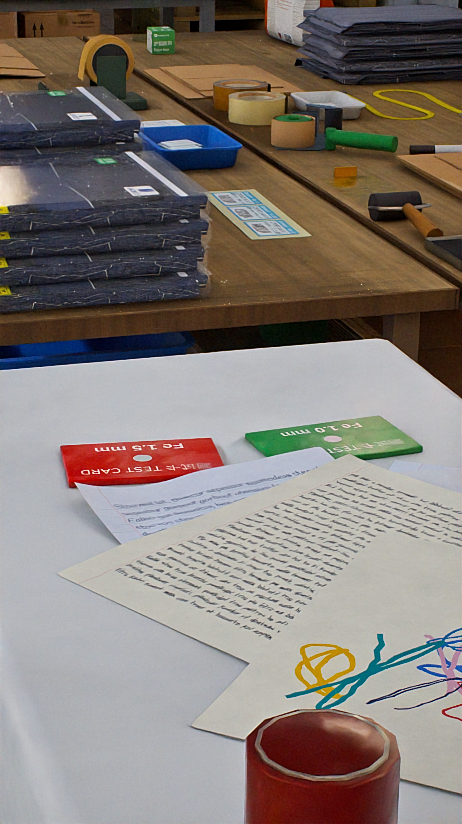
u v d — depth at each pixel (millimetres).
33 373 1140
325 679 766
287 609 826
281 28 4572
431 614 822
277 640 797
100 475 971
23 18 8301
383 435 1032
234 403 1092
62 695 754
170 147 3305
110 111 2751
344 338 3373
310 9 4457
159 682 766
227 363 1162
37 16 8288
